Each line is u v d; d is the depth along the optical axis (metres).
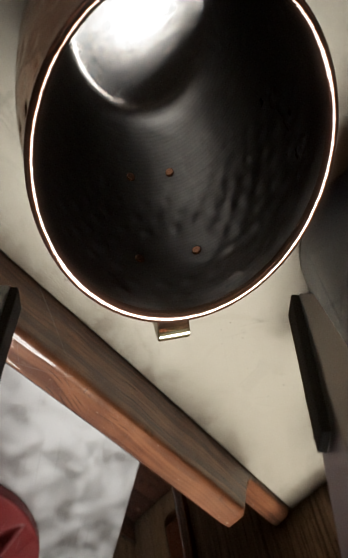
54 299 0.280
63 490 0.548
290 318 0.125
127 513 1.835
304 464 0.397
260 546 0.428
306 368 0.111
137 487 1.781
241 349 0.327
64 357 0.260
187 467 0.316
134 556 1.785
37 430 0.500
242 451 0.375
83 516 0.574
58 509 0.560
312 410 0.106
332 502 0.099
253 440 0.371
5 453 0.505
